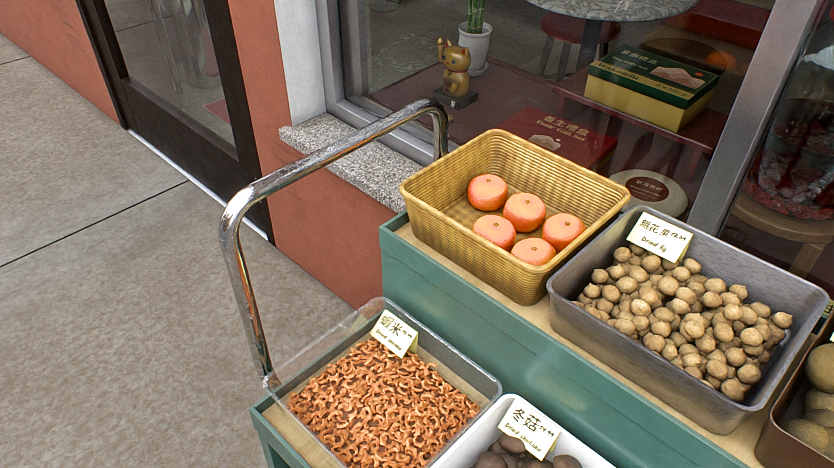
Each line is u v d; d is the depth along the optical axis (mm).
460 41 1782
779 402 629
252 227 2141
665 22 3530
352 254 1701
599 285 800
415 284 897
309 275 1967
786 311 766
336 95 1600
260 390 1639
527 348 777
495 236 838
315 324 1813
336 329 1800
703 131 1403
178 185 2330
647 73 1432
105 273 1964
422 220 850
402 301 949
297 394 887
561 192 925
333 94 1597
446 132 992
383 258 927
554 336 765
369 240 1596
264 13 1432
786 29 800
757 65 844
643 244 830
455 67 1624
